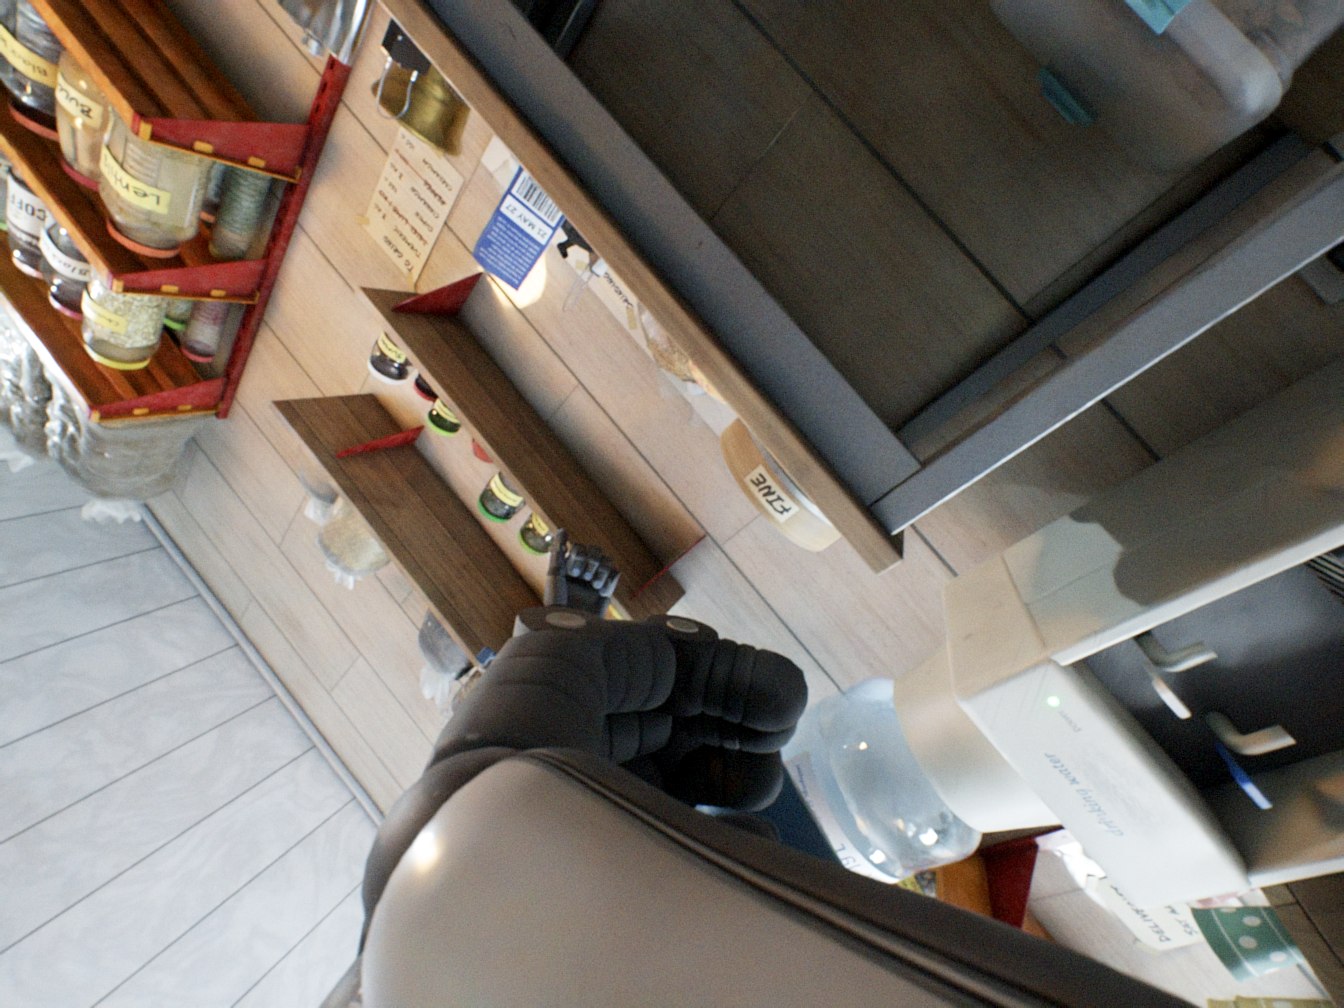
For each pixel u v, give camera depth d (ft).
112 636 5.886
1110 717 1.735
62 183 4.107
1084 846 1.877
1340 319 2.145
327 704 6.321
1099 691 1.823
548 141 1.676
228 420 5.536
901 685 2.511
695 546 3.662
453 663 4.075
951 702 2.208
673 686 0.374
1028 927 3.243
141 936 4.793
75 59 3.458
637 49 2.939
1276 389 2.277
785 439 1.556
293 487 5.392
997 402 2.705
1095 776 1.787
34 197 4.173
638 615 3.279
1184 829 1.721
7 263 4.866
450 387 3.395
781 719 0.360
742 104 2.803
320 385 4.794
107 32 3.556
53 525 6.124
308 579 5.746
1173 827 1.732
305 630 6.062
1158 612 1.595
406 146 3.711
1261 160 2.022
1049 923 3.366
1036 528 2.789
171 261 4.347
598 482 3.846
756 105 2.778
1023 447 1.375
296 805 6.067
